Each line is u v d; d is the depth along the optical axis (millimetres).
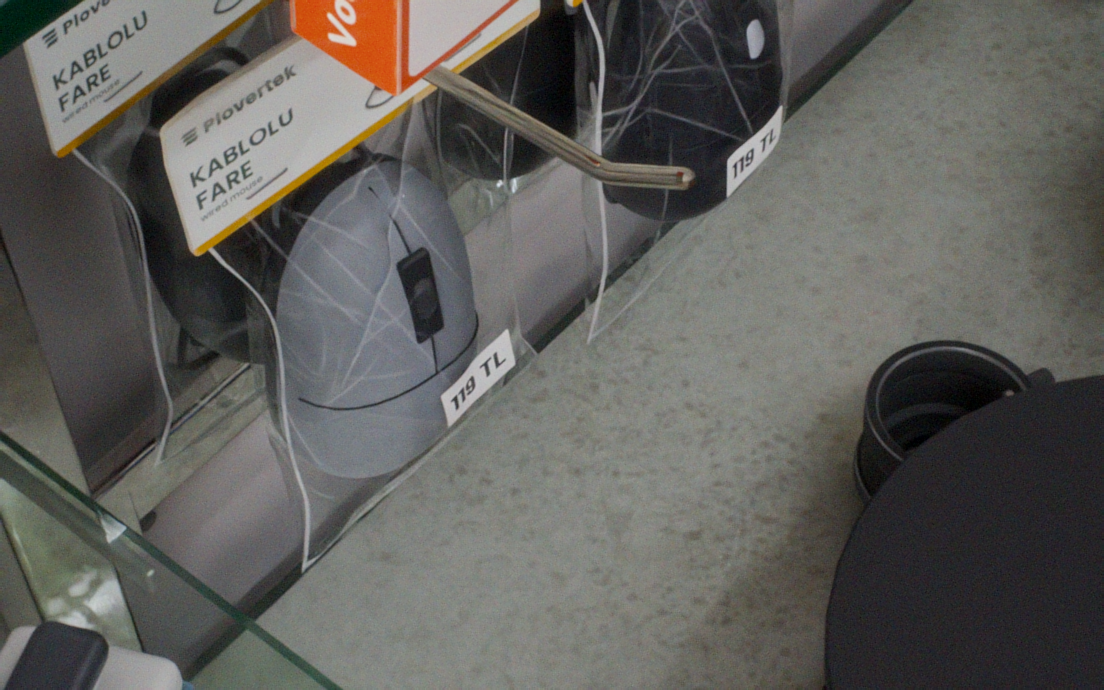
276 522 749
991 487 588
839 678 549
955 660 552
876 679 549
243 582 752
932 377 707
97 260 582
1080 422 603
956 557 573
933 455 596
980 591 566
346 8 346
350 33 350
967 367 700
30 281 563
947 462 594
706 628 693
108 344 607
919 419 720
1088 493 587
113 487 603
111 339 607
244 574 750
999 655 553
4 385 528
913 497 586
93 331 598
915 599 565
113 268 590
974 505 584
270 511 741
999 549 575
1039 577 569
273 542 755
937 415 719
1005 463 594
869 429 677
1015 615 561
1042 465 593
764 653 687
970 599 564
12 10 236
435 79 433
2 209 538
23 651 419
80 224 567
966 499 586
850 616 561
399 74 350
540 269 817
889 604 564
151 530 682
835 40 941
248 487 719
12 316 516
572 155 418
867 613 562
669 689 678
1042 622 559
